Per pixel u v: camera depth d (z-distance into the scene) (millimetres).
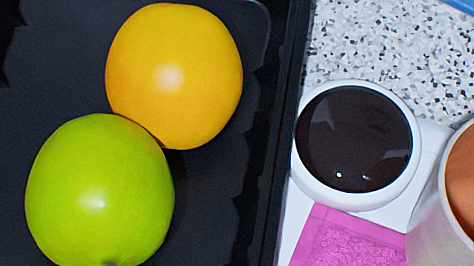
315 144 574
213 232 575
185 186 583
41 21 615
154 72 539
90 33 613
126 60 546
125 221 512
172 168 586
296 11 599
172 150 590
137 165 519
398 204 586
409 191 589
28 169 583
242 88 606
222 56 548
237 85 557
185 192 582
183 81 539
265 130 579
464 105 609
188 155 589
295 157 578
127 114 552
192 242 572
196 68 540
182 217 577
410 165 579
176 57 539
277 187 554
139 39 545
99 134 523
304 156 575
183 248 571
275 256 572
